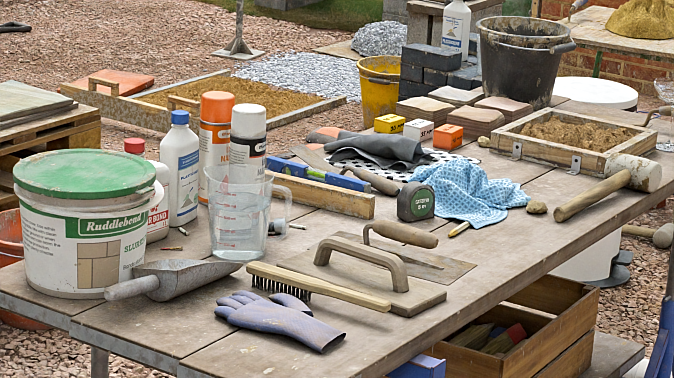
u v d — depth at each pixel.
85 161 2.496
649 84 7.054
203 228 2.761
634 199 3.058
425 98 3.536
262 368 2.216
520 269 2.653
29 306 2.415
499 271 2.638
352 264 2.585
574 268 4.692
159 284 2.414
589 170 3.193
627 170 3.085
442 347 3.105
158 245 2.667
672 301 3.412
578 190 3.094
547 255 2.728
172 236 2.713
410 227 2.638
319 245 2.560
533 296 3.529
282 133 6.123
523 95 3.638
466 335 3.426
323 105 6.476
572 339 3.355
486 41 3.637
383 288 2.490
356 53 7.470
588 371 3.480
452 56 5.746
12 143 4.419
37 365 3.986
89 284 2.411
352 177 3.093
